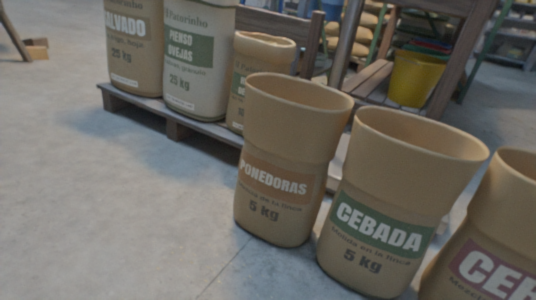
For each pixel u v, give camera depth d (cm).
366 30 284.6
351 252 77.4
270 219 87.7
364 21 280.5
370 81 194.8
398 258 73.2
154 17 124.0
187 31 111.5
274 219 87.1
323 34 231.5
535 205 55.8
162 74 135.8
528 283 62.0
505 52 520.0
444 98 139.9
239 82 112.3
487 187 63.4
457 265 70.0
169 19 114.3
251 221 91.4
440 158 58.7
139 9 120.7
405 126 77.7
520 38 504.1
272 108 72.4
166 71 124.5
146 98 139.5
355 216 74.0
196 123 126.2
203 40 111.1
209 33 109.9
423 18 262.1
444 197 63.3
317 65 180.8
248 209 90.1
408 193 64.6
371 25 280.6
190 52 114.1
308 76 125.6
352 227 75.3
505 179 59.0
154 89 137.2
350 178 71.8
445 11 128.0
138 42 126.0
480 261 65.9
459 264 69.6
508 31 507.4
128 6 120.6
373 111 77.1
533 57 506.0
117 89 142.9
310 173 79.3
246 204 90.0
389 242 72.1
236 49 108.1
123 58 131.8
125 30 125.4
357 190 71.7
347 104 80.5
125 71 134.0
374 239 73.2
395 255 73.1
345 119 73.8
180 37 113.6
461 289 69.8
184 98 123.6
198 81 118.0
